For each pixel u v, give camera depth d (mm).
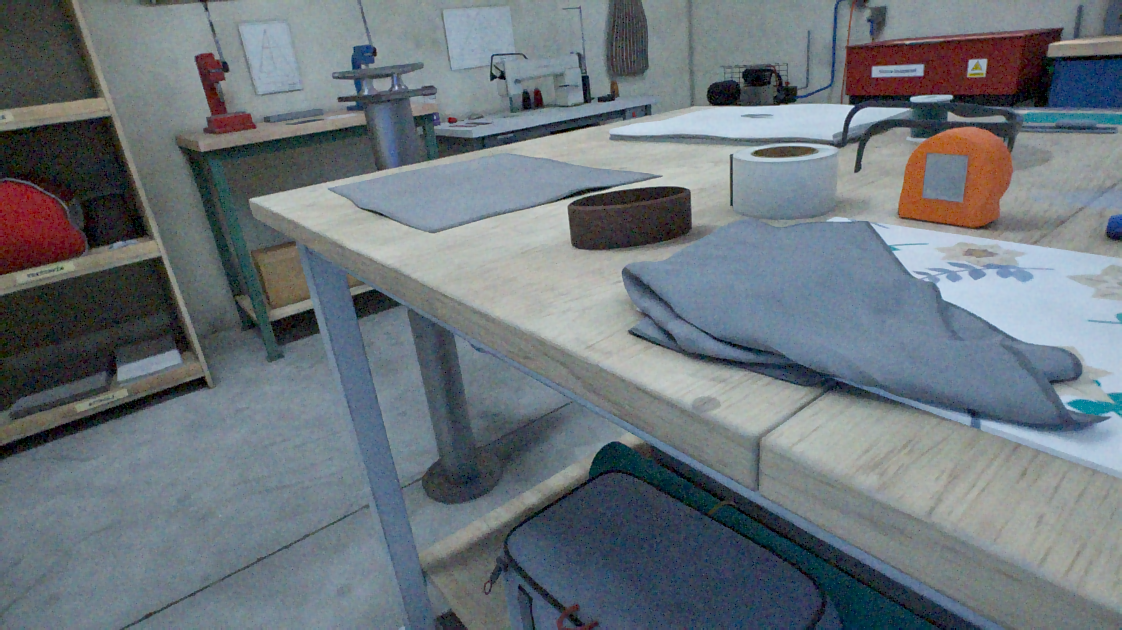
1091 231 433
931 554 208
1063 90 2292
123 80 2481
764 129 910
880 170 669
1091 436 228
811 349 285
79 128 2432
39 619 1384
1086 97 2246
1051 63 2620
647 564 830
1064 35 2757
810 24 3658
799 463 242
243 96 2760
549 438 1845
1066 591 176
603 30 3883
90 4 2360
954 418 251
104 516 1714
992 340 299
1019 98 2645
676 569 817
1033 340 297
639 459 1259
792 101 3609
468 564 1192
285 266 2636
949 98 771
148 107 2555
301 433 2016
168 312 2781
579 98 3448
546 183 770
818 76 3721
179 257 2756
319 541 1536
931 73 2768
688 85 4457
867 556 285
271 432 2041
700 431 282
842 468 232
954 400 248
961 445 236
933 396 252
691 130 958
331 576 1423
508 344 405
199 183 2671
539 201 692
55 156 2406
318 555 1491
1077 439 228
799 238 472
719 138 925
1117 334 294
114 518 1701
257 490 1756
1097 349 284
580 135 1192
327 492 1715
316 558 1482
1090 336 295
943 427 248
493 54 3235
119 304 2657
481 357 2393
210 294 2871
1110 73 2171
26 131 2335
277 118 2719
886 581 978
